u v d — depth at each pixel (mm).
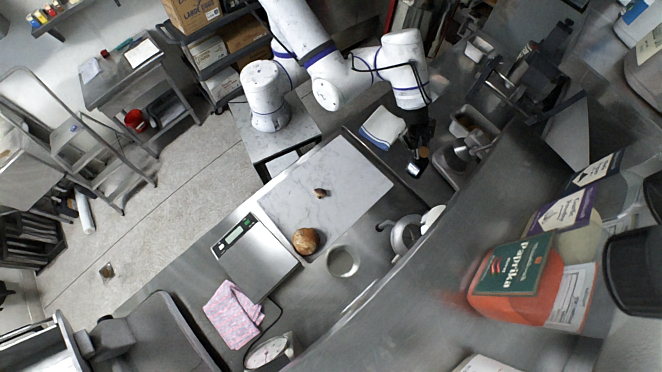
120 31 1387
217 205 1869
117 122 1476
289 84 944
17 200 1200
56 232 1677
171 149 2081
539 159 348
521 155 350
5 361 335
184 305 763
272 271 760
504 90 979
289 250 856
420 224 752
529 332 240
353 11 1987
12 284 1288
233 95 2115
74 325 1401
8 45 885
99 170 1995
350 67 577
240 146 2086
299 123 1114
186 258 834
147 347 628
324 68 553
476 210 312
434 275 278
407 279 277
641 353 150
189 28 1403
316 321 758
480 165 357
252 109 1000
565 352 223
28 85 1105
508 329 244
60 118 1427
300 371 234
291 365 247
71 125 1276
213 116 2226
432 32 1733
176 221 1809
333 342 249
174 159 2038
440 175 977
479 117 1007
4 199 1114
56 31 1044
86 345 474
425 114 609
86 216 1711
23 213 1409
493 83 999
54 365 421
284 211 911
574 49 277
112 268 1623
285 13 499
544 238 187
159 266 1657
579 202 210
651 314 83
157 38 1654
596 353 191
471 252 288
